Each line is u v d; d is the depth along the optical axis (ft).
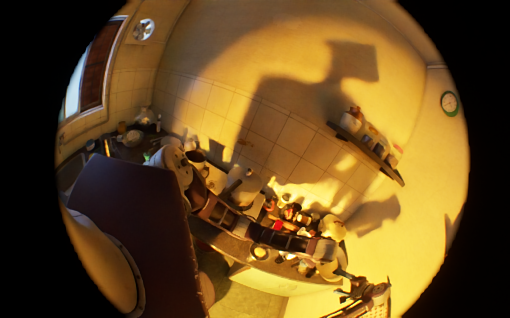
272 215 2.703
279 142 2.795
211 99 2.812
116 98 1.822
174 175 0.446
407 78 1.172
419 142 1.328
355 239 2.294
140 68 2.102
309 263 1.059
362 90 1.851
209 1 1.486
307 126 2.495
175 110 3.232
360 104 1.984
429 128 0.981
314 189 2.994
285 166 2.974
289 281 1.804
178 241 0.264
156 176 0.392
